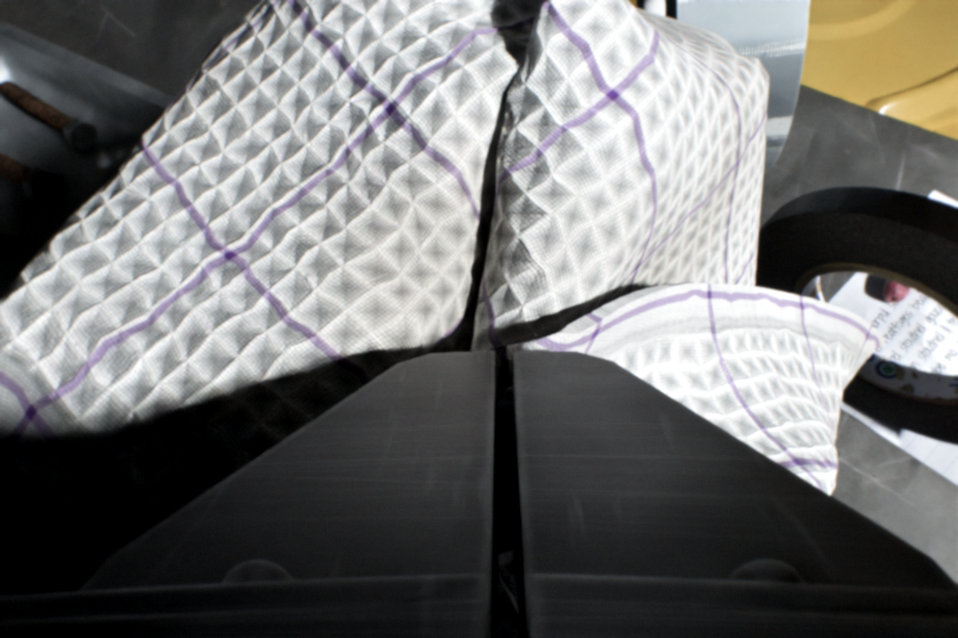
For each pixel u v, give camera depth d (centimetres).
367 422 9.9
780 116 33.9
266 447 13.0
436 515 7.6
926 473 34.9
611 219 14.6
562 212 14.3
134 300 14.3
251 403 13.3
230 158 15.5
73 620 5.3
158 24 54.7
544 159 14.3
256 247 14.7
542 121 14.4
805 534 7.3
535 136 14.4
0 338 13.9
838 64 87.4
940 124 83.3
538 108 14.4
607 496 7.9
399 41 15.4
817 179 42.4
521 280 14.5
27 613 5.4
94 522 13.0
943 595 5.4
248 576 5.7
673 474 8.4
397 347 14.3
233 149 15.6
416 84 15.0
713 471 8.5
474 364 12.0
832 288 39.4
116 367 13.7
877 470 35.2
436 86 14.9
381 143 14.9
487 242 16.0
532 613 5.1
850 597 5.3
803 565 6.8
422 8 15.5
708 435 9.4
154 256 14.7
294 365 13.7
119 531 12.9
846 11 89.5
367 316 14.2
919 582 6.6
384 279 14.4
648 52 14.8
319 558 7.0
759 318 18.4
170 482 12.9
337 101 15.5
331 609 5.2
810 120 44.2
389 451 9.1
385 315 14.3
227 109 16.0
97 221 15.1
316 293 14.2
